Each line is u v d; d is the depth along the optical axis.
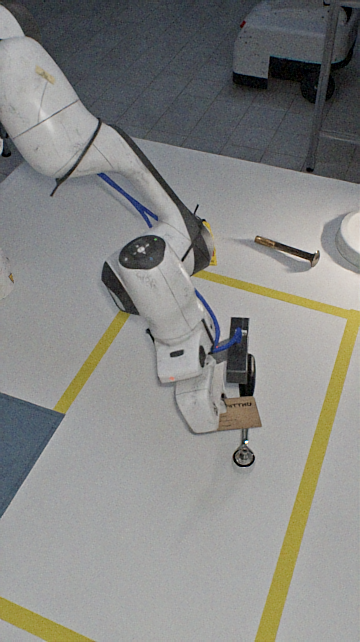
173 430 1.135
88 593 0.940
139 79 3.648
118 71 3.725
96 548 0.987
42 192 1.650
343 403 1.167
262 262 1.442
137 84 3.606
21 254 1.480
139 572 0.960
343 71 3.662
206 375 0.913
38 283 1.410
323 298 1.357
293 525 1.006
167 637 0.895
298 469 1.075
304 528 1.002
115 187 0.985
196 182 1.666
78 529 1.010
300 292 1.372
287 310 1.335
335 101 3.419
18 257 1.473
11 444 1.121
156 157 1.754
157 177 0.910
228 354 0.916
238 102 3.435
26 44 0.803
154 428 1.138
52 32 4.137
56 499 1.046
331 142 3.135
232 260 1.449
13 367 1.244
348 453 1.094
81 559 0.976
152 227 0.958
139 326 1.313
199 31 4.096
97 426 1.144
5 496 1.051
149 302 0.850
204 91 3.530
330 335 1.284
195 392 0.897
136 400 1.182
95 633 0.901
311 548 0.980
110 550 0.985
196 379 0.915
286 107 3.386
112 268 0.918
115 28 4.159
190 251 0.934
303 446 1.106
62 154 0.837
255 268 1.428
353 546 0.980
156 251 0.835
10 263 1.459
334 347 1.261
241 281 1.399
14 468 1.087
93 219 1.566
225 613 0.916
